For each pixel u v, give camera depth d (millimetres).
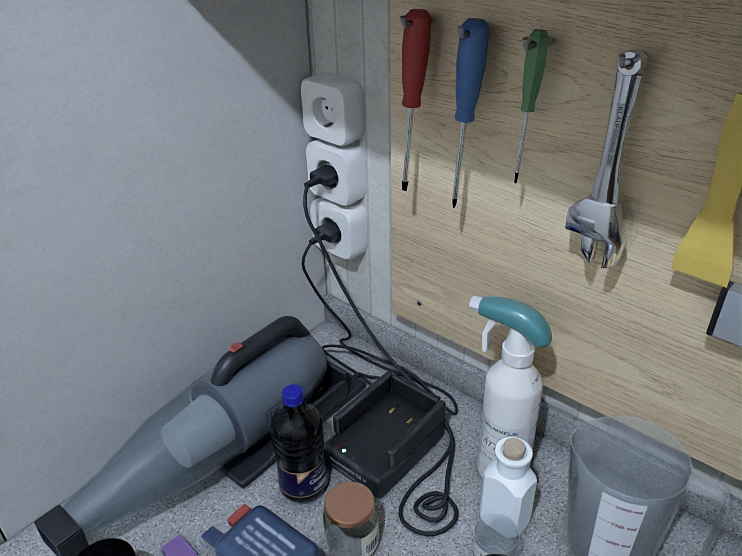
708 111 582
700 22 555
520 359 742
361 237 984
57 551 708
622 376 767
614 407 794
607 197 638
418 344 1006
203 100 798
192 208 842
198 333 926
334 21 853
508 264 804
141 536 800
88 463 858
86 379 809
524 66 634
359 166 922
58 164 689
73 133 690
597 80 634
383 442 867
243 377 849
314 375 910
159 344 879
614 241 648
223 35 787
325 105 905
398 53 772
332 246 1002
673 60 582
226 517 820
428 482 856
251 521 756
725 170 562
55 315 747
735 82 558
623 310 727
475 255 832
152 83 738
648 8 577
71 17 647
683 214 636
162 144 776
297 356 895
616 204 637
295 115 922
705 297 659
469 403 970
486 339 768
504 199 765
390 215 944
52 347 758
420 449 871
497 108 718
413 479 861
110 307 800
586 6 610
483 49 663
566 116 670
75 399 807
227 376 834
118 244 777
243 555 721
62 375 781
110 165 734
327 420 949
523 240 773
